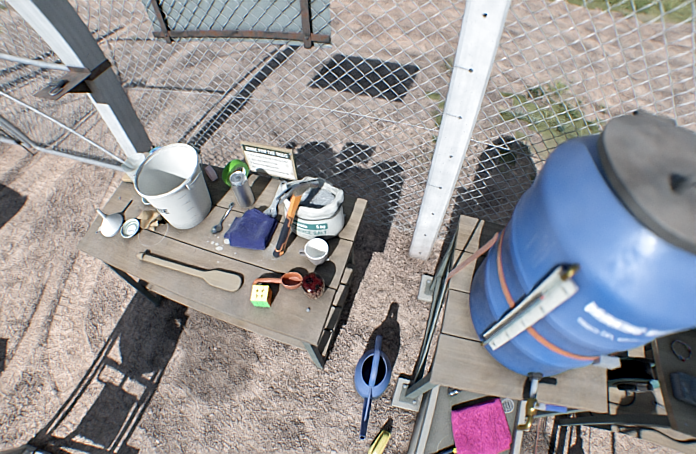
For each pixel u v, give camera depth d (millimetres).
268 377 1616
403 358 1685
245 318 1084
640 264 481
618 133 542
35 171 2427
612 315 536
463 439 1254
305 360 1673
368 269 1966
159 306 1798
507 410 1386
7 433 1377
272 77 3058
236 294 1130
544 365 841
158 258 1177
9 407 1436
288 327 1072
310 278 1073
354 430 1482
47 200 2237
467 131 1169
